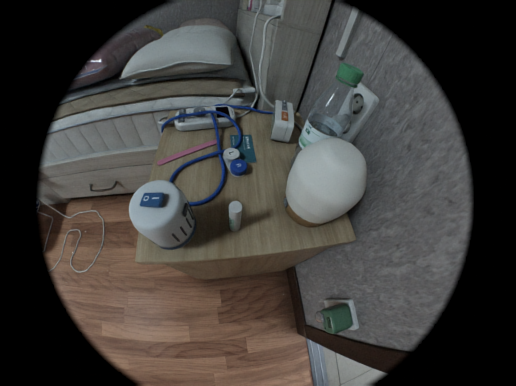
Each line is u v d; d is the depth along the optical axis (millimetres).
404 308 184
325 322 303
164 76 480
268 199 301
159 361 454
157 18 931
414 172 181
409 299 178
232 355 515
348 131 295
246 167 310
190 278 649
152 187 170
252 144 369
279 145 379
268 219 281
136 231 709
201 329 552
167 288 612
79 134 430
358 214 303
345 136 306
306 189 205
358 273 299
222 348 525
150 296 581
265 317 608
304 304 549
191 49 386
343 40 242
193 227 218
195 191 290
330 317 287
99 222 693
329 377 483
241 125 401
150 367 432
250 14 541
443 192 141
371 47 198
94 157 511
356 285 302
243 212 282
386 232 236
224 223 268
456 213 124
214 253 241
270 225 276
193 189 292
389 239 229
